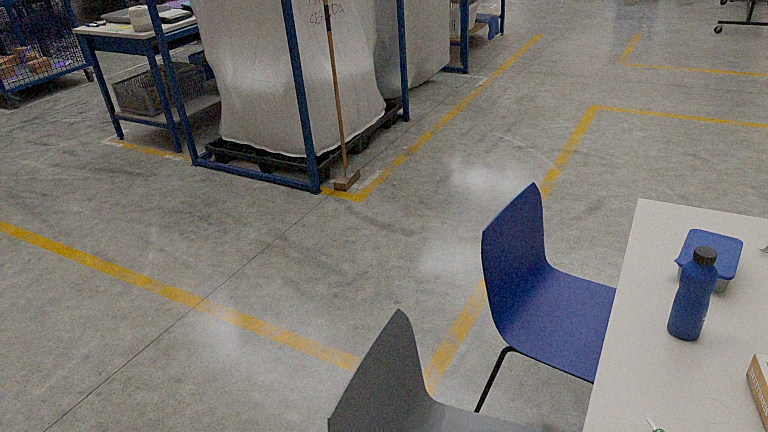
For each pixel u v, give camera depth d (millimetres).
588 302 1820
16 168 4163
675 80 4747
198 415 2083
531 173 3514
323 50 3524
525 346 1672
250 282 2759
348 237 3040
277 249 2990
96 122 4894
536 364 2176
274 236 3103
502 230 1680
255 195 3529
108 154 4264
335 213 3268
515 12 7345
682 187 3236
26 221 3455
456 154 3826
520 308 1797
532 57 5599
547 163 3615
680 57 5262
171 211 3431
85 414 2126
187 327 2508
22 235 3312
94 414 2123
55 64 5907
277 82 3433
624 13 6874
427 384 2130
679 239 1586
